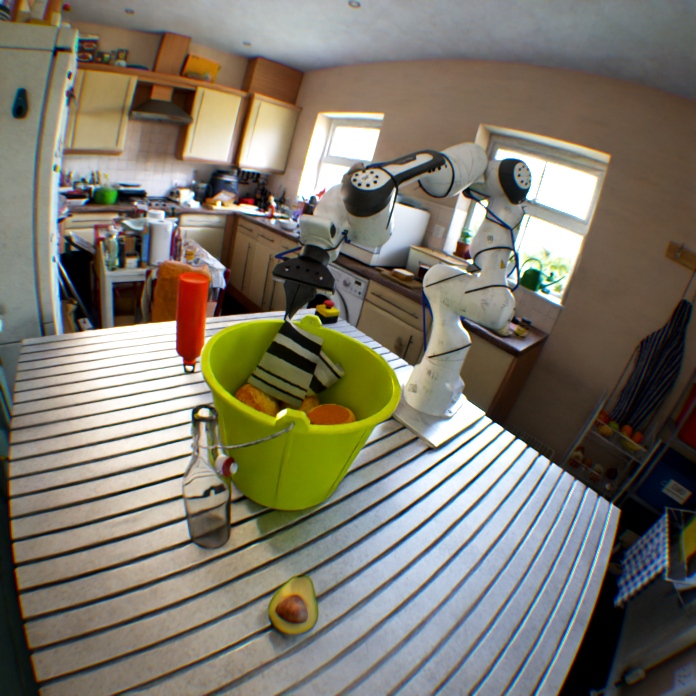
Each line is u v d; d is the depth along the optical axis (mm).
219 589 397
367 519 584
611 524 650
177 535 444
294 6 1608
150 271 1522
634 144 1328
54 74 543
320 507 585
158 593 347
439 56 2010
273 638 344
